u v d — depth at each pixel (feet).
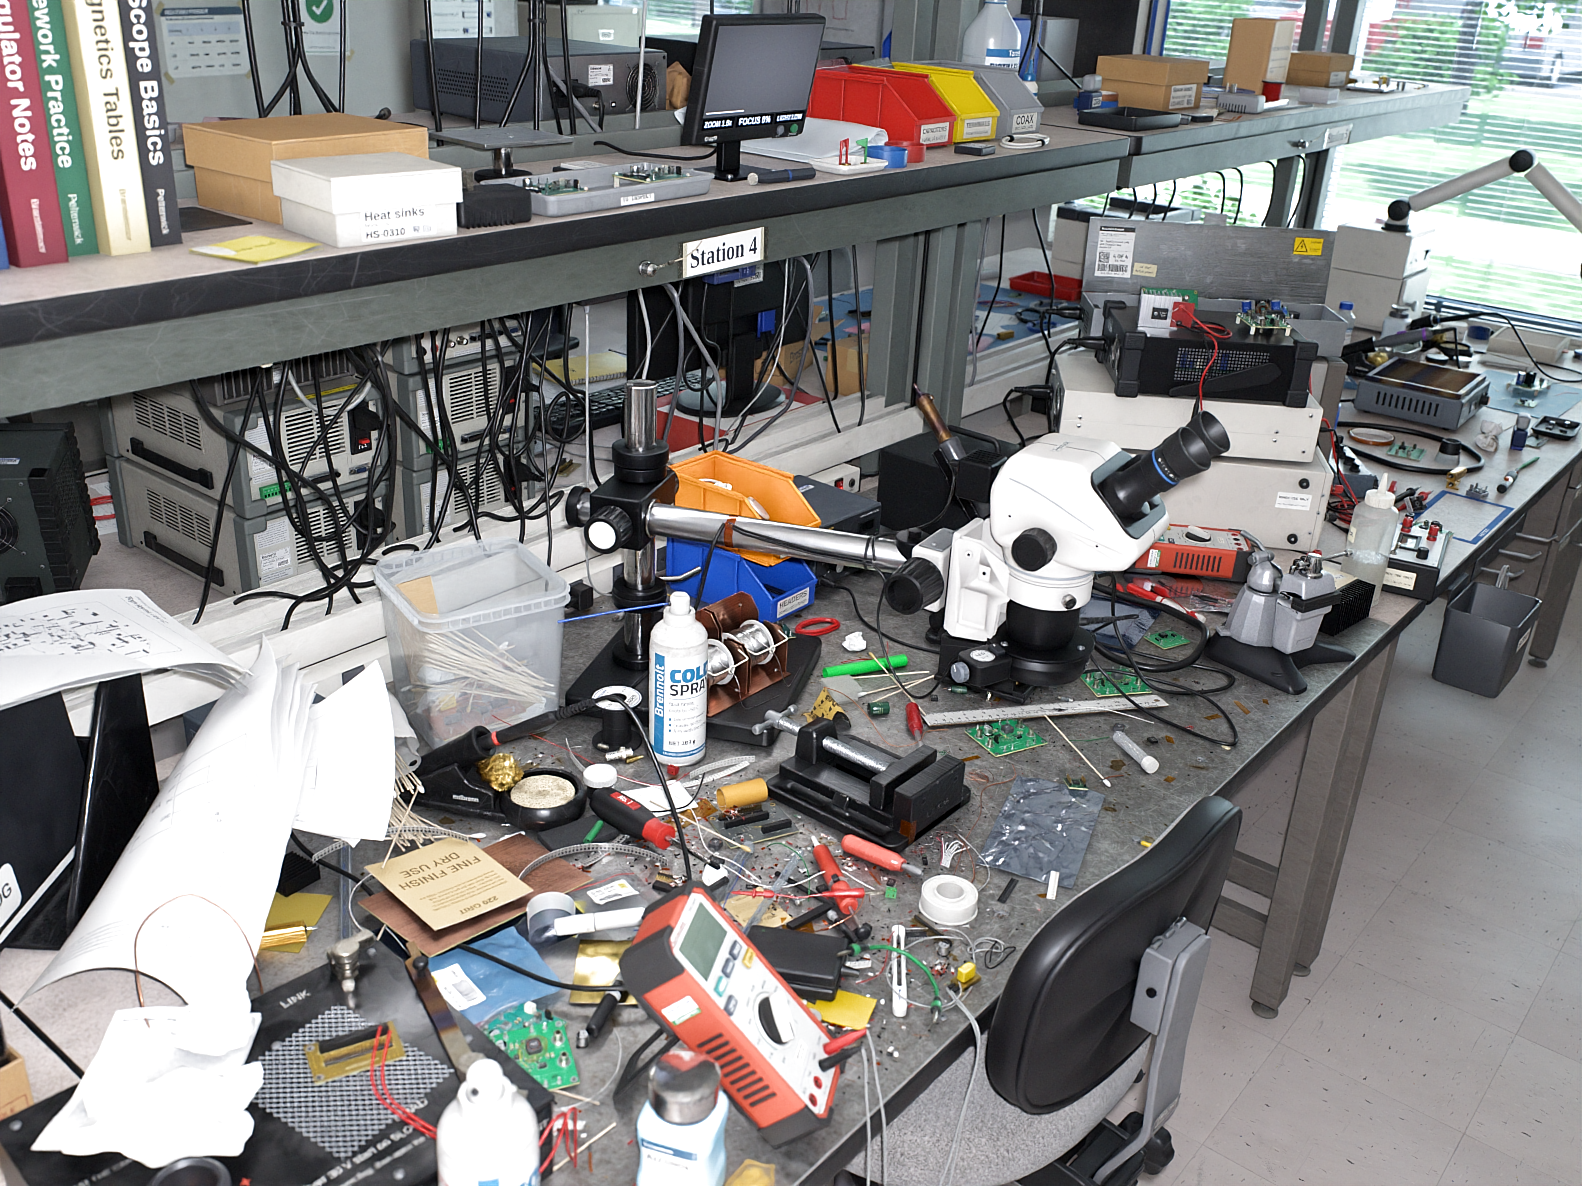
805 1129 3.592
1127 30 10.200
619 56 6.561
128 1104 3.249
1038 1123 4.460
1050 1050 4.068
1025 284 12.816
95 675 4.068
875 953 4.399
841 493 7.032
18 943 4.221
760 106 5.496
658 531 5.415
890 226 6.066
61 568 6.122
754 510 6.265
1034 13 8.572
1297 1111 7.554
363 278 4.086
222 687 5.324
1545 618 12.333
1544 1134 7.492
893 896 4.646
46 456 6.022
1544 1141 7.447
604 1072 3.892
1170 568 7.144
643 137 6.130
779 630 5.788
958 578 5.020
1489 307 15.820
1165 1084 4.435
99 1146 3.102
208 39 14.769
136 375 3.691
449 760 4.927
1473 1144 7.403
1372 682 7.698
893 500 7.414
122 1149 3.112
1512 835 10.065
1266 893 8.547
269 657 4.569
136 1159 3.196
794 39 5.455
